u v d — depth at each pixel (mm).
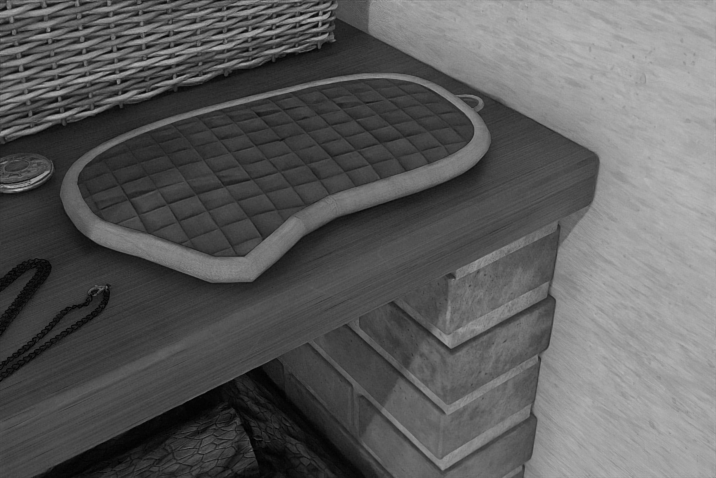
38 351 480
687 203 599
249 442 847
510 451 818
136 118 691
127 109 703
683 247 615
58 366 471
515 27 671
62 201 577
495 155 643
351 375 840
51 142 662
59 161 640
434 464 778
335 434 916
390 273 563
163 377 488
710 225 590
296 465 861
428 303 685
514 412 801
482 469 802
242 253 521
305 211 555
